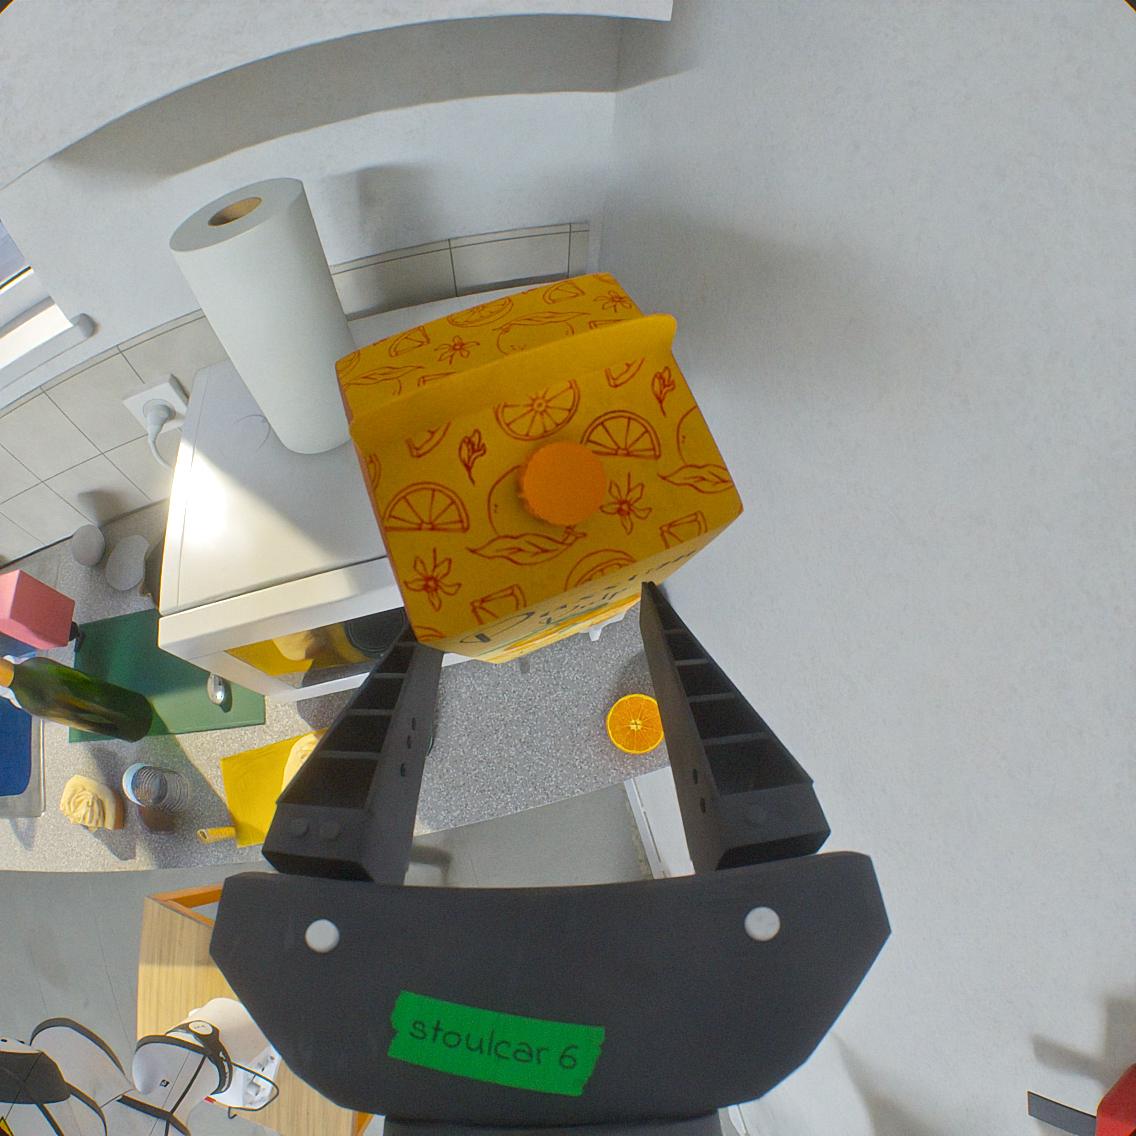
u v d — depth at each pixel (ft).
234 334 0.968
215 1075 1.229
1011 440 0.560
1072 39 0.178
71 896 3.396
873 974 1.063
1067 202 0.329
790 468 1.163
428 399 0.323
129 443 1.907
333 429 1.359
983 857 0.695
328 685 1.819
